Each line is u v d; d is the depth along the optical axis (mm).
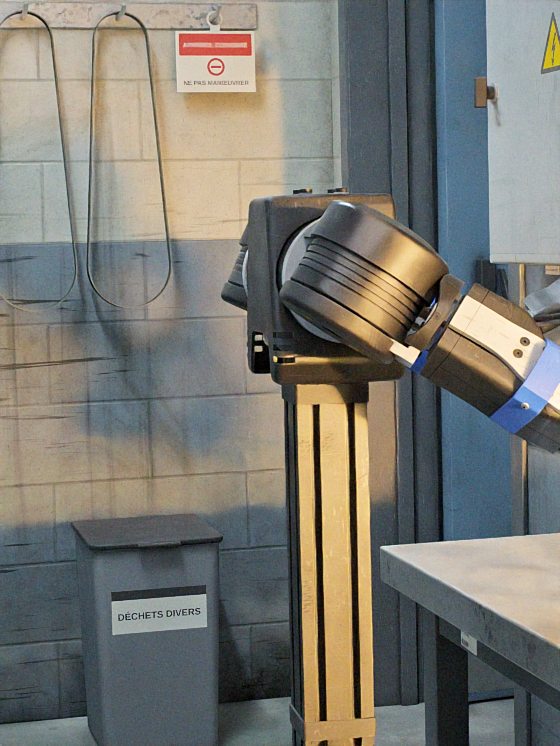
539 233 2513
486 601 1604
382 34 4127
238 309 4254
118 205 4159
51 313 4136
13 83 4073
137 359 4199
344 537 1402
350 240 1216
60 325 4144
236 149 4223
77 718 4215
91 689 4015
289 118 4252
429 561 1805
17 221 4099
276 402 4297
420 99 4164
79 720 4197
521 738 3197
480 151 4155
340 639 1408
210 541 3858
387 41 4132
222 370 4255
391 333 1229
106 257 4161
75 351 4158
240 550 4301
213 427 4260
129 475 4215
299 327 1342
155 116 4104
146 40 4108
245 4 4197
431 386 4225
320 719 1420
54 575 4185
